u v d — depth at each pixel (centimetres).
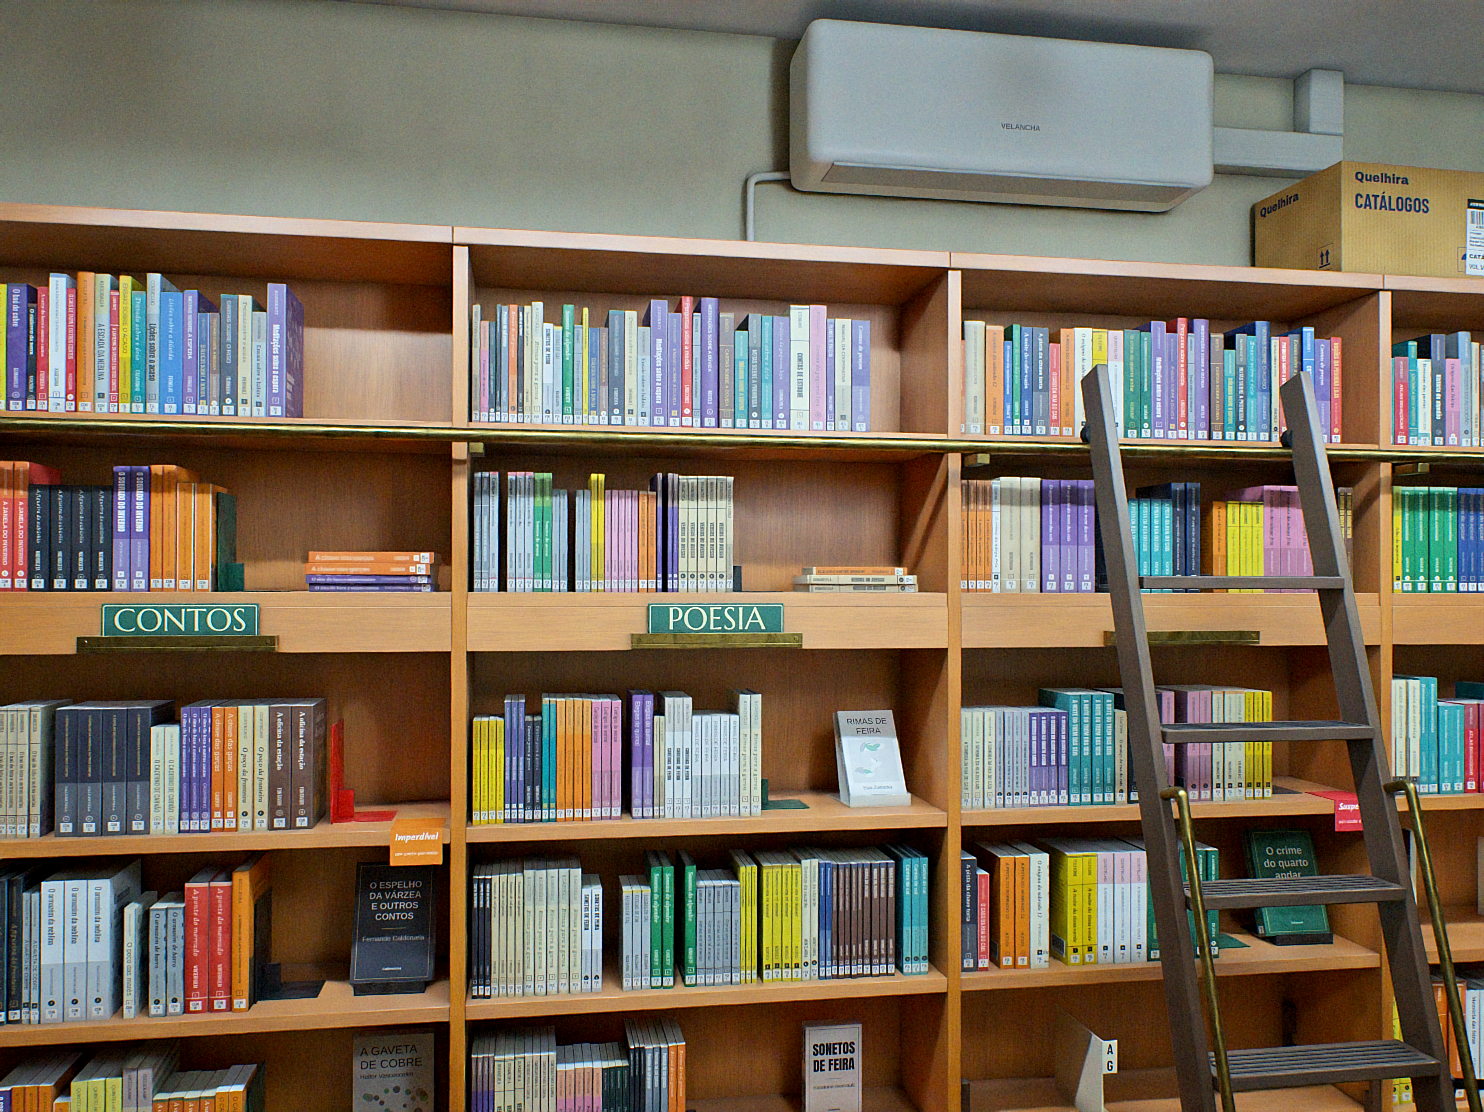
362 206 229.5
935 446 209.7
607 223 237.4
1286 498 232.7
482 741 206.1
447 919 229.8
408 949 211.7
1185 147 237.1
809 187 239.4
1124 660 202.1
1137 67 235.5
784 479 241.9
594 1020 234.4
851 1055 229.5
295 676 225.5
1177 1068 185.1
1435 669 266.7
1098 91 234.0
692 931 212.3
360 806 222.4
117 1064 201.8
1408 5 229.7
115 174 222.0
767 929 214.3
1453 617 235.0
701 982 212.5
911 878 219.4
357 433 193.1
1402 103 268.0
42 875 202.3
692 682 238.3
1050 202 248.5
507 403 207.7
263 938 208.3
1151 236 257.3
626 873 235.7
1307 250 241.2
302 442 212.3
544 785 207.8
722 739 213.7
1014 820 219.6
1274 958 229.1
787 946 215.0
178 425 188.5
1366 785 201.5
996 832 248.8
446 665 230.2
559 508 208.9
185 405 198.8
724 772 213.7
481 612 203.2
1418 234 234.9
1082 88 233.5
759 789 214.4
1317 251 238.3
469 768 214.2
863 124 225.9
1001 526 223.3
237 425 190.1
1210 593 226.7
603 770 210.1
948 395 217.8
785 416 216.1
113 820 196.1
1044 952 223.1
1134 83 235.3
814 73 225.0
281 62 227.2
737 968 213.3
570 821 208.7
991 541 222.6
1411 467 228.5
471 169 233.0
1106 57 234.4
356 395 227.8
